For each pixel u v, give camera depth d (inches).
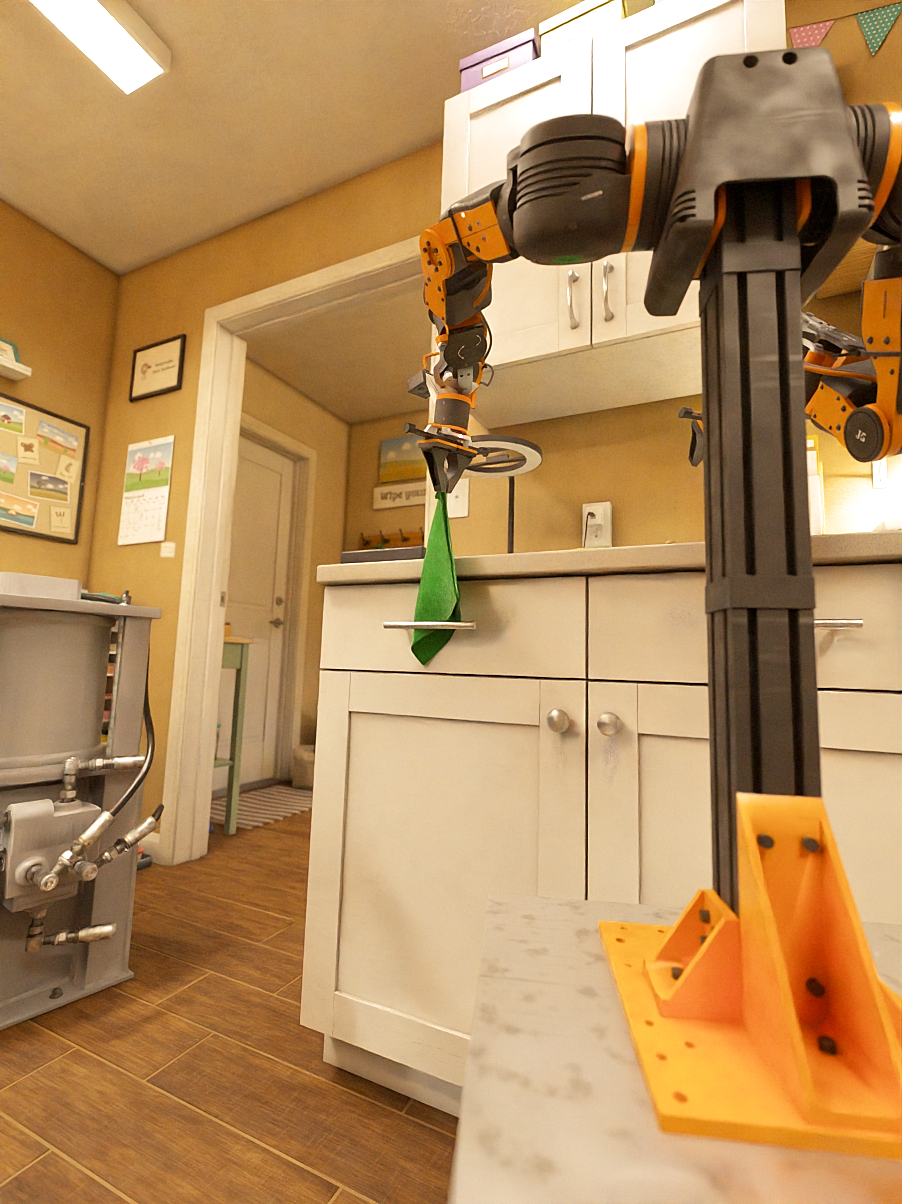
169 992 49.24
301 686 141.21
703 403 20.50
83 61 65.22
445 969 35.36
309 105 69.56
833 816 27.69
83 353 95.73
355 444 161.10
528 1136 12.47
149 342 95.71
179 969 52.91
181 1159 32.92
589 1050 15.35
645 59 49.20
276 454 141.94
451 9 58.91
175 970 52.72
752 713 17.36
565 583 34.59
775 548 17.50
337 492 157.11
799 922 15.93
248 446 133.69
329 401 148.61
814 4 55.35
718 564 18.67
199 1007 47.26
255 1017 46.17
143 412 94.17
